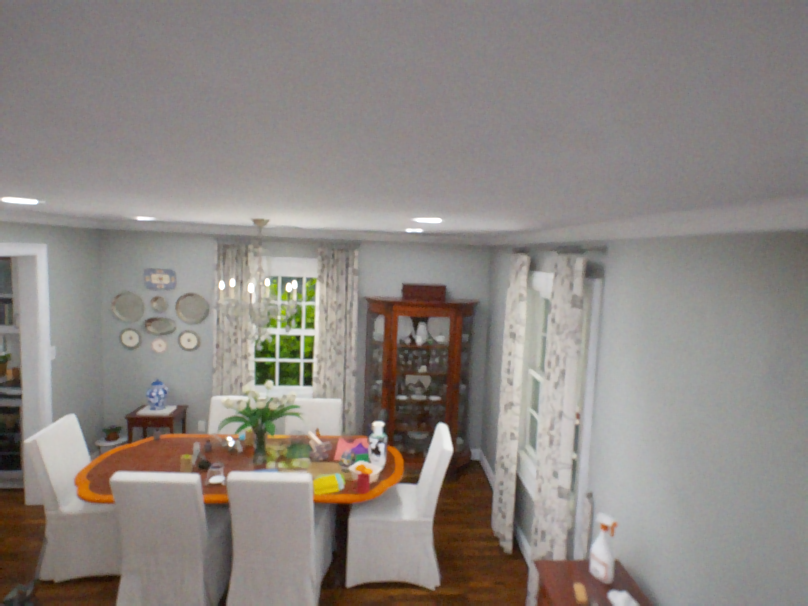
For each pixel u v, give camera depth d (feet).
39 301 12.841
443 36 1.336
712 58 1.422
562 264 8.927
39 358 12.966
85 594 10.042
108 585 10.312
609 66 1.502
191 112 2.219
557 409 8.620
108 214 11.445
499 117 2.090
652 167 3.077
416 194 4.961
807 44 1.320
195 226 15.493
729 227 5.182
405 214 7.649
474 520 13.261
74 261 14.275
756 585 4.739
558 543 8.553
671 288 6.210
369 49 1.441
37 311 12.836
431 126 2.280
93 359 15.377
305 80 1.729
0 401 13.690
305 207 7.102
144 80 1.812
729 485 5.113
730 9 1.150
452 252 16.312
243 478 8.693
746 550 4.869
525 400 12.431
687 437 5.807
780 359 4.520
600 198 4.718
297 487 8.712
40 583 10.329
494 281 15.824
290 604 9.258
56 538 10.283
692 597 5.657
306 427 13.067
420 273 16.307
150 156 3.411
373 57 1.499
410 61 1.518
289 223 12.035
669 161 2.878
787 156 2.652
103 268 15.604
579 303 8.189
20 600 9.478
